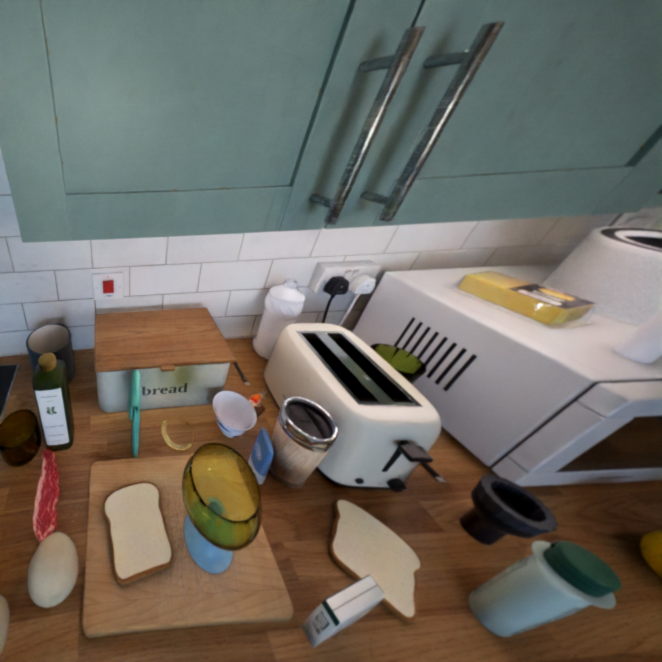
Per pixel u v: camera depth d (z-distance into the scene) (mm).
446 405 657
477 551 509
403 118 321
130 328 719
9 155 298
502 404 574
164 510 520
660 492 595
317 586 465
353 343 638
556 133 357
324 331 669
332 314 902
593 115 351
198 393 682
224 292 819
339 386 543
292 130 322
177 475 565
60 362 547
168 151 319
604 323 590
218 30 272
